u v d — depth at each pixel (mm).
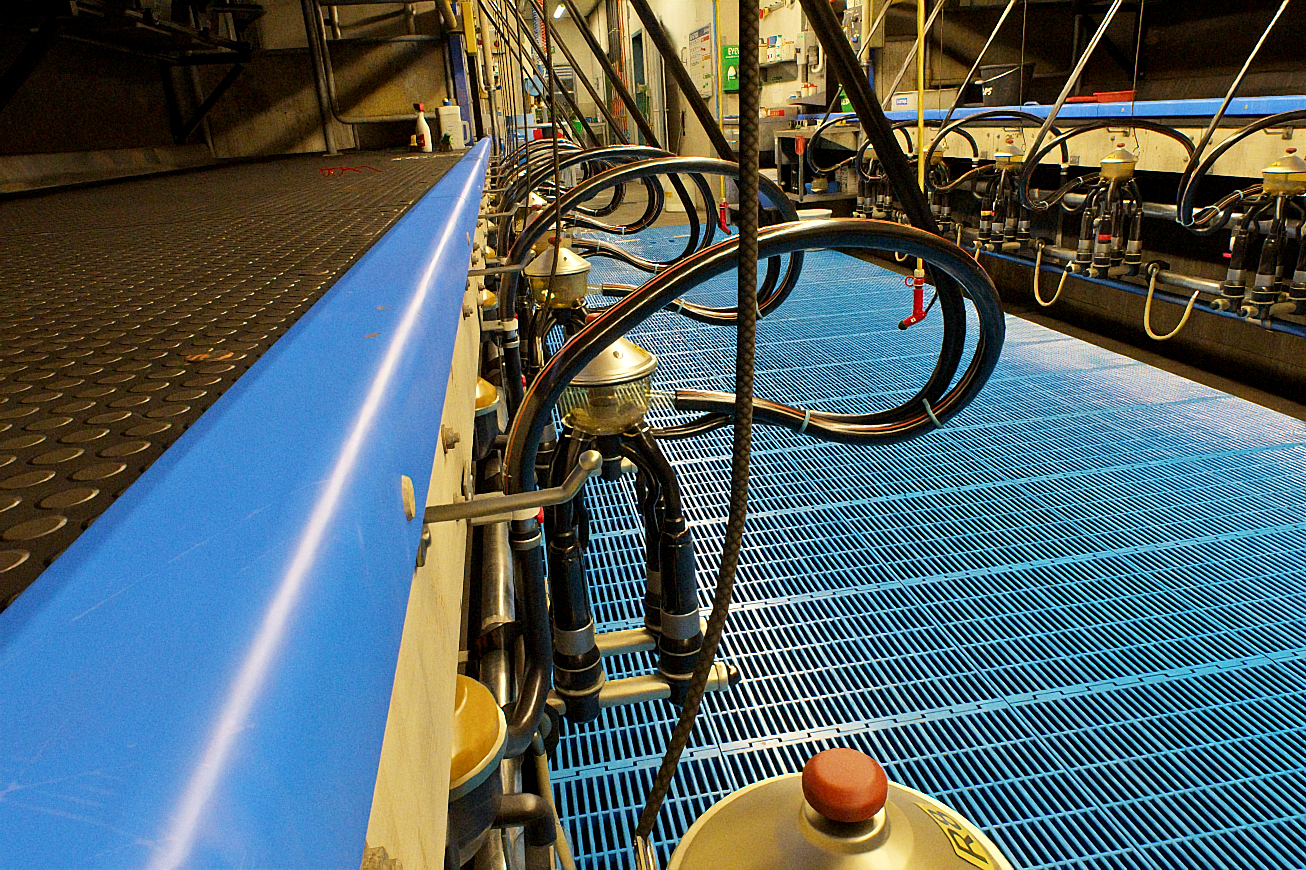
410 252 520
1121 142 3518
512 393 1515
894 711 1512
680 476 2538
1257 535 1999
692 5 8875
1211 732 1407
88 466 336
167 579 145
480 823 564
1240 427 2623
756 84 217
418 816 354
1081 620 1723
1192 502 2174
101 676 120
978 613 1781
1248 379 3347
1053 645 1651
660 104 9914
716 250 772
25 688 118
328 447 204
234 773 106
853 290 4889
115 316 639
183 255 971
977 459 2516
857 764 295
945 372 1050
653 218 3157
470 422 949
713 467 2638
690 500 2405
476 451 1231
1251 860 1177
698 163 1512
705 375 3492
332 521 173
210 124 5527
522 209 3856
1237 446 2485
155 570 149
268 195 1946
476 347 1271
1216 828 1235
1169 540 2005
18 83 2967
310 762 127
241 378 279
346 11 7414
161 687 116
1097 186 3334
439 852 397
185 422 382
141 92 4680
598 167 4448
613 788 1415
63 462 343
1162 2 5352
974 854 311
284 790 114
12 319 654
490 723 563
